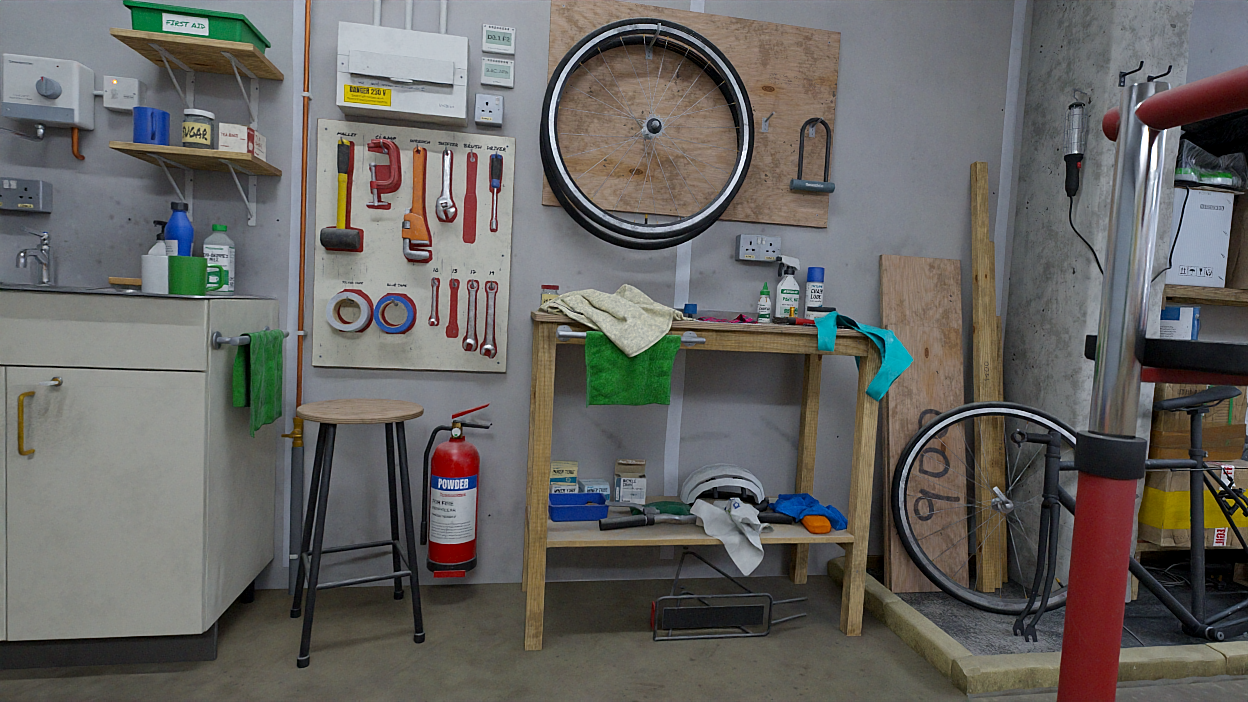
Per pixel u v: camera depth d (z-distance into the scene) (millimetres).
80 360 1456
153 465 1499
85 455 1473
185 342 1492
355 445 2036
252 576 1843
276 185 1944
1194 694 1702
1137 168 674
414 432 2065
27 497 1457
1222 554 2497
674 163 2142
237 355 1599
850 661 1774
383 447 2051
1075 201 2149
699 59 2094
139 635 1519
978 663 1665
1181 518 2146
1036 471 2260
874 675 1711
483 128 2041
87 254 1866
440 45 1909
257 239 1945
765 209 2210
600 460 2182
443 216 1973
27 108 1742
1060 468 1947
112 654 1575
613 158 2105
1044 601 1829
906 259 2314
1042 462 2236
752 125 2065
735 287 2226
